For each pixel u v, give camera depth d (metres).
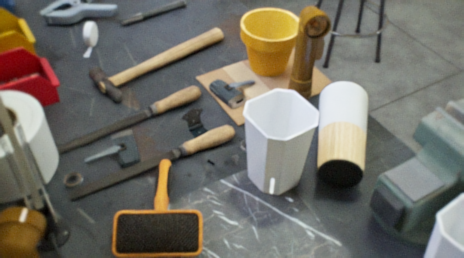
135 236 0.739
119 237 0.746
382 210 0.746
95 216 0.806
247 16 1.040
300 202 0.831
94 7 1.196
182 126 0.959
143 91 1.031
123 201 0.829
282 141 0.738
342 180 0.839
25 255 0.541
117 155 0.896
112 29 1.191
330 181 0.846
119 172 0.862
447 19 2.956
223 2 1.291
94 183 0.846
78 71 1.074
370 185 0.864
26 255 0.542
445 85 2.511
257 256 0.757
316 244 0.774
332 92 0.918
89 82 1.048
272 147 0.752
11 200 0.820
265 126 0.846
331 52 2.693
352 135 0.842
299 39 0.914
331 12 2.985
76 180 0.849
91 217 0.804
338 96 0.903
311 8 0.879
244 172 0.876
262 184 0.829
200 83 1.053
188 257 0.753
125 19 1.200
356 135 0.846
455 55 2.697
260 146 0.772
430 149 0.765
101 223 0.797
